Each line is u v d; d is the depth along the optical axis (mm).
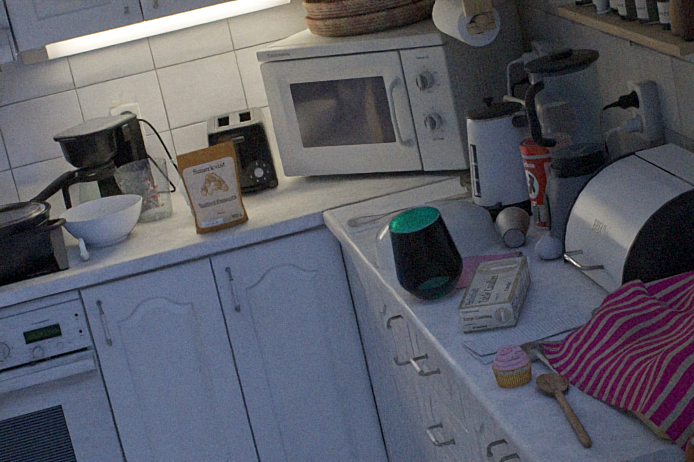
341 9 4283
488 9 3798
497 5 4297
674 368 2528
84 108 4603
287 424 4286
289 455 4310
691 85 3385
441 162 4210
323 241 4195
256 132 4416
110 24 4240
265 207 4294
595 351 2801
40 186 4628
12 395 4128
